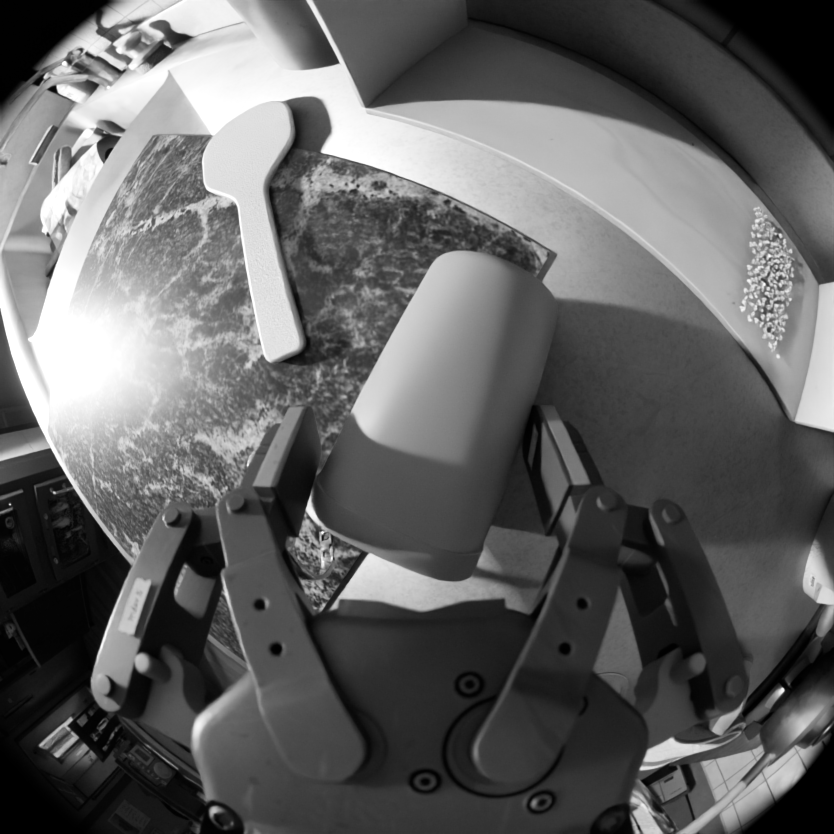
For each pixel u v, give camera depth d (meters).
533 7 0.069
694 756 0.163
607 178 0.117
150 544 0.062
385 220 0.143
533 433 0.104
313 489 0.108
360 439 0.101
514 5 0.073
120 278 0.173
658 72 0.071
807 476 0.116
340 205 0.145
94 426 0.196
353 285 0.150
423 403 0.096
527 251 0.136
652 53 0.058
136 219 0.165
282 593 0.052
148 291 0.169
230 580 0.053
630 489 0.144
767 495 0.127
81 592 1.431
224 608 0.194
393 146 0.136
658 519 0.065
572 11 0.058
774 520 0.127
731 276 0.111
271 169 0.140
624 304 0.133
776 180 0.069
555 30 0.084
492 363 0.095
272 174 0.143
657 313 0.130
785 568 0.126
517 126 0.119
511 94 0.114
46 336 0.204
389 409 0.098
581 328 0.138
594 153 0.115
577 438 0.096
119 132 0.339
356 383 0.156
